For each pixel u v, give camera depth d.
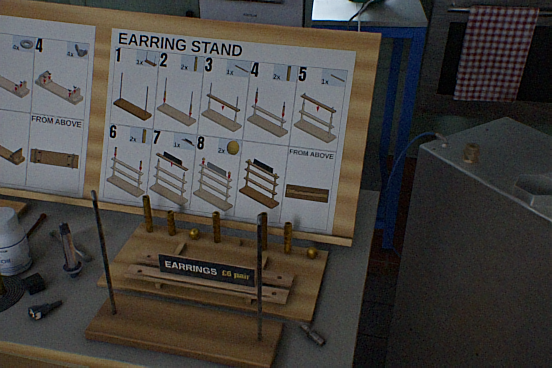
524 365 1.096
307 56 0.983
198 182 1.038
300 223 1.006
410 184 2.595
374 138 2.788
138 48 1.042
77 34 1.064
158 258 0.945
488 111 2.487
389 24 1.753
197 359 0.805
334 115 0.980
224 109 1.019
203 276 0.901
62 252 0.993
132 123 1.055
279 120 1.000
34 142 1.097
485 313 1.138
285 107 0.996
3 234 0.909
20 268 0.943
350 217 0.988
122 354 0.813
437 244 1.194
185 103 1.032
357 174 0.980
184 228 1.048
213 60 1.016
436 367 1.315
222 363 0.795
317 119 0.987
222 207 1.032
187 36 1.023
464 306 1.181
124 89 1.054
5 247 0.913
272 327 0.831
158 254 0.899
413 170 2.693
